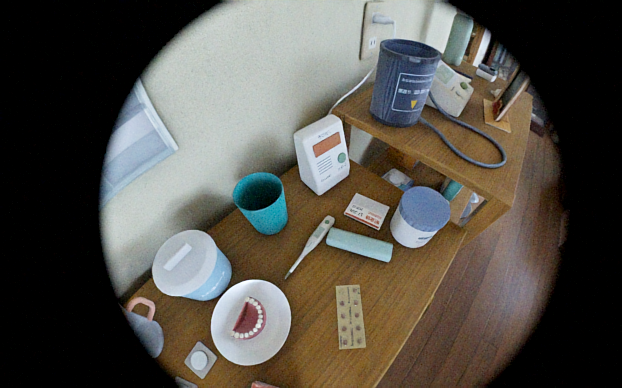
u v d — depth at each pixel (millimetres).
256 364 267
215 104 292
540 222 1303
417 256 364
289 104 406
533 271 1100
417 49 383
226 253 359
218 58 255
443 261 359
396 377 833
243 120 347
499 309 988
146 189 276
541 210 1363
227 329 283
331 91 479
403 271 348
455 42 611
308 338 289
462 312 988
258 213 307
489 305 1003
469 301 1018
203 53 235
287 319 287
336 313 310
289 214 407
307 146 350
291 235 382
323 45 378
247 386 250
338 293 325
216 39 236
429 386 806
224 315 291
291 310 310
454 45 620
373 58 523
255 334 274
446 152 394
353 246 349
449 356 875
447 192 743
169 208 325
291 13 289
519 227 1277
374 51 494
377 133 430
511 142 427
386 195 439
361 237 357
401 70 340
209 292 287
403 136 416
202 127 297
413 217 311
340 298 321
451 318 973
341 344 285
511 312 975
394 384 817
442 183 824
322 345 285
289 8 280
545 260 1137
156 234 328
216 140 328
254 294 313
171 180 303
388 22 407
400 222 341
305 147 350
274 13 269
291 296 322
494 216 358
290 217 403
